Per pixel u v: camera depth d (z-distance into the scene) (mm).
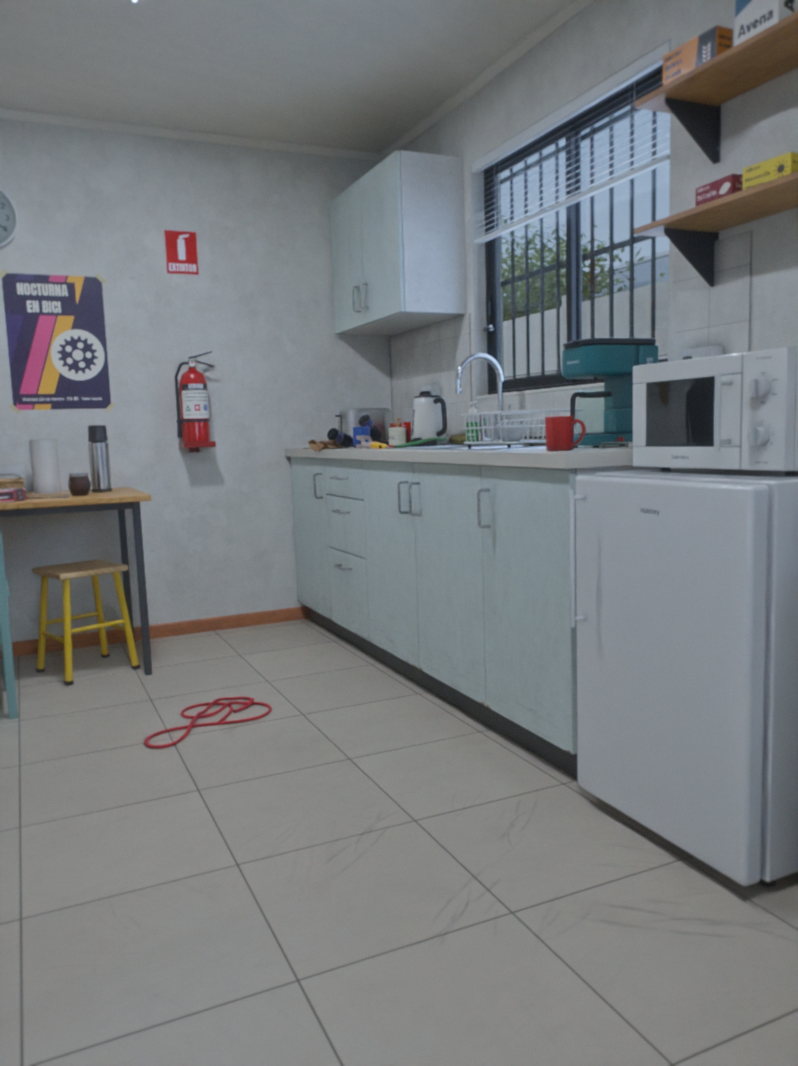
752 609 1589
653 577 1820
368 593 3425
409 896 1739
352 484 3489
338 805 2175
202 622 4160
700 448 1856
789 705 1657
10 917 1714
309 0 2763
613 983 1449
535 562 2280
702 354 2389
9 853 1981
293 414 4263
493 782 2284
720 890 1724
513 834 1989
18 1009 1435
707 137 2322
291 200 4151
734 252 2308
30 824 2128
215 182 3990
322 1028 1365
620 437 2450
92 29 2911
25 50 3051
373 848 1944
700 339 2446
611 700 1988
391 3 2799
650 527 1815
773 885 1734
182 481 4063
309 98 3564
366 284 3853
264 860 1906
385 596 3263
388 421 4222
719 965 1488
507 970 1492
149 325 3928
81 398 3834
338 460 3619
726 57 2020
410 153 3499
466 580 2648
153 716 2923
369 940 1594
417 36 3038
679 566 1745
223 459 4136
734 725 1642
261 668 3480
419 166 3522
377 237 3714
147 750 2605
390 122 3870
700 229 2326
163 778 2386
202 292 4015
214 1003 1432
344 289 4124
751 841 1649
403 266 3544
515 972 1486
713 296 2388
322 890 1773
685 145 2450
